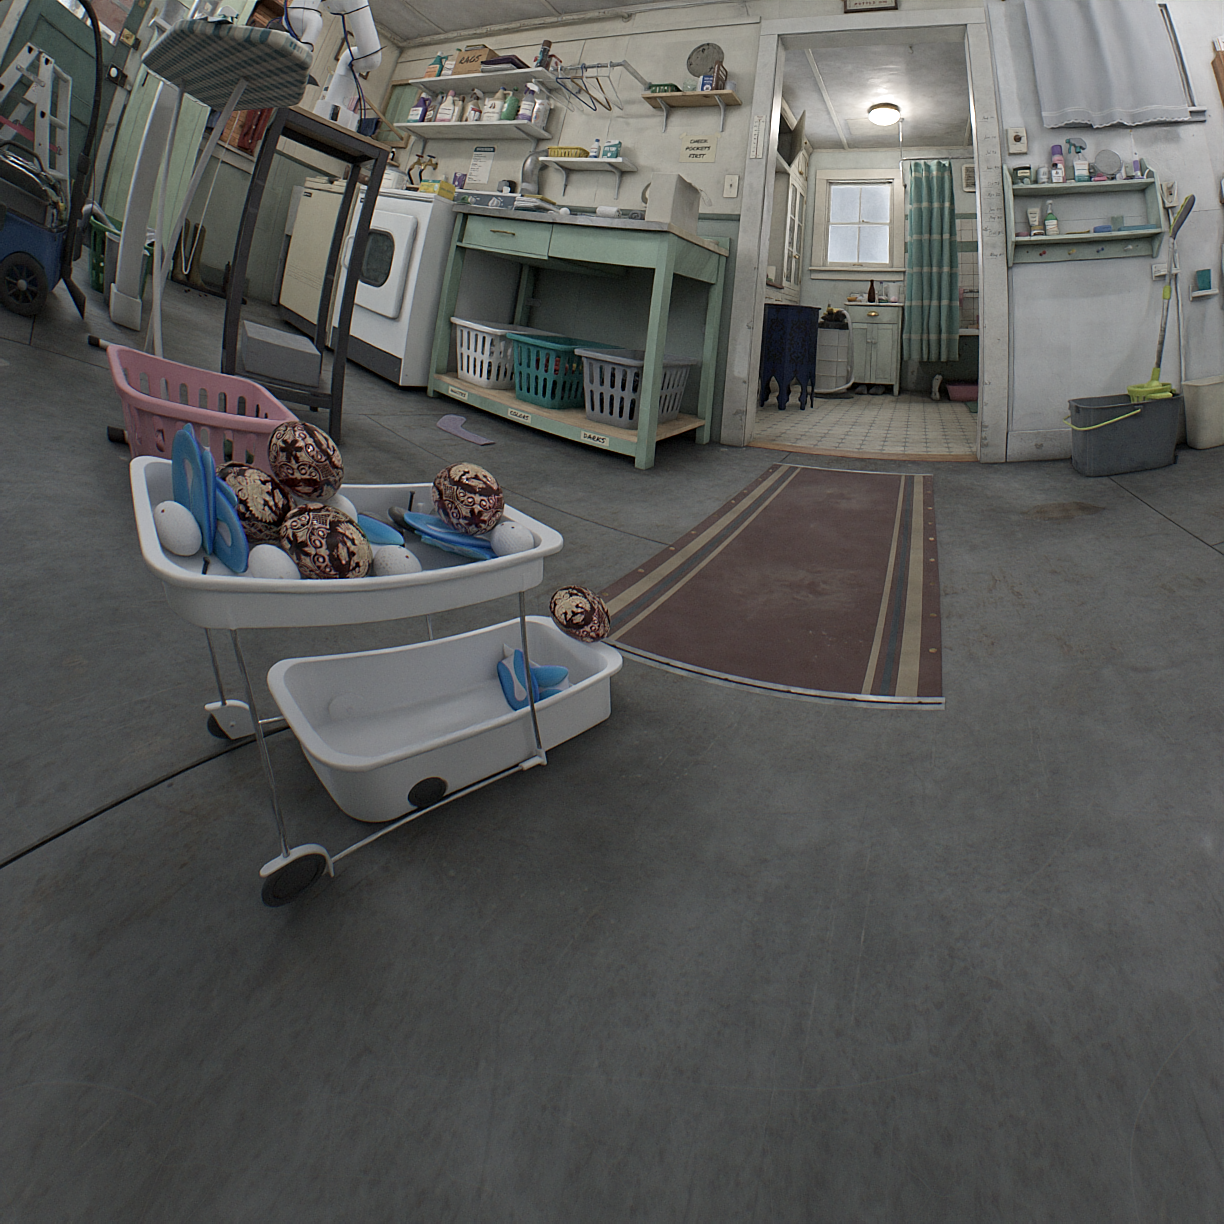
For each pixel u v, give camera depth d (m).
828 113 4.517
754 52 2.822
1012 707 0.319
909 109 4.329
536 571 0.311
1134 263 1.916
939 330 3.672
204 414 0.340
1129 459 1.325
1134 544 0.764
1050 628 0.513
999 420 1.775
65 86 0.735
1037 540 0.915
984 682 0.397
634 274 2.425
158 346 0.428
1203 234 1.872
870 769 0.233
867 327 4.143
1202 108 2.065
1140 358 1.740
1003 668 0.424
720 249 2.268
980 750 0.240
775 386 3.805
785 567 0.845
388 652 0.209
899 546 0.962
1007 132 2.289
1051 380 1.808
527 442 1.490
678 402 1.980
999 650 0.479
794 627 0.598
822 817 0.149
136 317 0.632
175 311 1.031
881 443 2.136
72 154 0.863
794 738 0.301
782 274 4.233
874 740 0.292
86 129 0.990
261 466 0.422
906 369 4.274
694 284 2.340
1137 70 2.186
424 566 0.265
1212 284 1.770
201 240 1.735
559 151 2.682
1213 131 2.044
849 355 4.072
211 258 1.882
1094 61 2.286
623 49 3.057
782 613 0.646
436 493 0.328
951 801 0.154
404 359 1.685
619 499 1.146
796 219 4.763
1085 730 0.222
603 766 0.197
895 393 3.865
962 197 4.840
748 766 0.239
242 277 0.776
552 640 0.384
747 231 2.377
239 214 2.167
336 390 0.919
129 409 0.211
